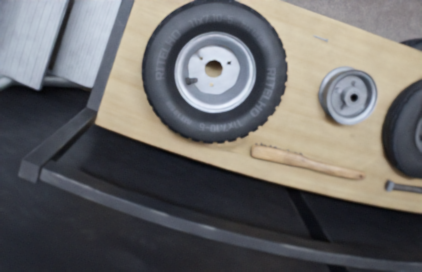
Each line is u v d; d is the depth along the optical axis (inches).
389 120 34.33
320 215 38.84
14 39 41.36
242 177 45.01
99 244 22.70
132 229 26.10
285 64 29.79
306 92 36.08
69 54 50.91
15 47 41.24
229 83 32.34
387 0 60.95
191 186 37.84
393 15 60.85
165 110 28.99
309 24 36.35
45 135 37.34
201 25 29.47
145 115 35.94
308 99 36.05
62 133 27.45
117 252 22.50
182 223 21.27
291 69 36.17
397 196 35.61
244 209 35.80
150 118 35.93
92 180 22.38
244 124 28.92
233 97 30.43
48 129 39.19
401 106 33.54
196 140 29.64
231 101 30.22
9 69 41.13
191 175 40.86
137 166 38.47
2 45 41.32
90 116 33.78
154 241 25.40
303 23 36.35
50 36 41.31
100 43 50.98
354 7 60.88
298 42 36.27
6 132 34.05
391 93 36.09
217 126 28.97
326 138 35.89
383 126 35.32
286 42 36.27
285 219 35.74
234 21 29.28
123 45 36.21
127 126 35.89
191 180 39.44
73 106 50.17
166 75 29.37
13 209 22.64
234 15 29.28
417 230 39.12
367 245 32.98
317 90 36.09
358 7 60.88
